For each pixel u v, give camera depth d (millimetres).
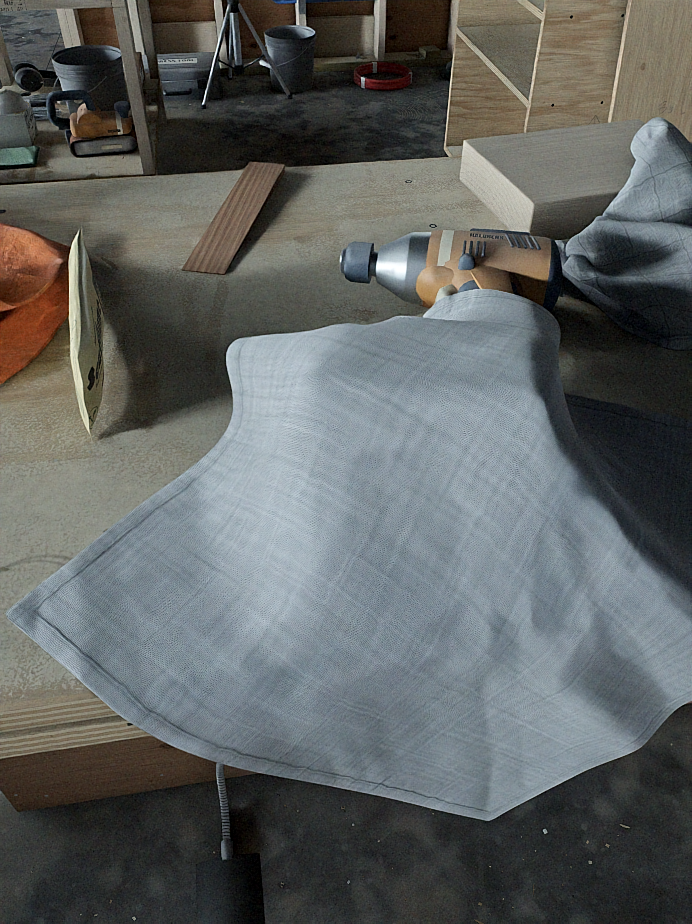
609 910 1117
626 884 1142
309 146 3193
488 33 2547
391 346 392
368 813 1216
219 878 1135
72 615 363
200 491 420
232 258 612
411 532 360
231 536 392
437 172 740
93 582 378
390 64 3866
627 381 501
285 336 416
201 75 3520
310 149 3170
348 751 390
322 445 369
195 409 477
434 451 362
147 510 413
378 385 367
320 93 3668
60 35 4354
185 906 1118
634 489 423
